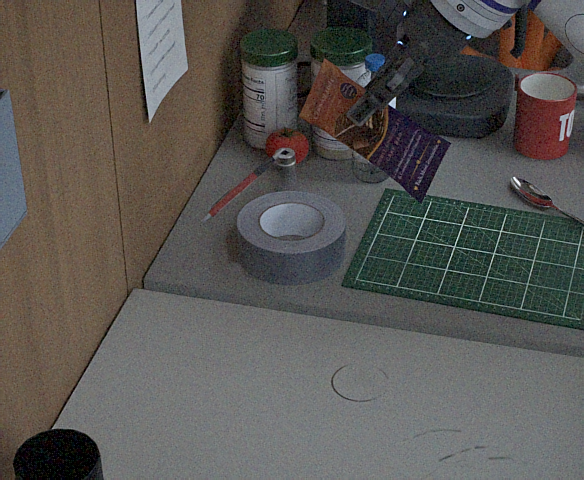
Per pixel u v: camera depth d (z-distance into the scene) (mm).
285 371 1438
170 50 1569
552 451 1334
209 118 1783
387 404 1394
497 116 1839
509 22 1393
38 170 1250
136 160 1518
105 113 1401
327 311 1548
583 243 1641
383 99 1427
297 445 1344
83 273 1405
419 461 1324
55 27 1239
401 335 1487
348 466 1319
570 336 1498
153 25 1500
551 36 2231
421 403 1394
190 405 1394
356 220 1691
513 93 1961
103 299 1477
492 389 1411
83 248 1394
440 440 1348
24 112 1199
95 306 1455
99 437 1355
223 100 1837
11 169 976
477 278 1583
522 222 1679
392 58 1423
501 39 2214
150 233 1606
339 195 1738
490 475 1307
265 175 1779
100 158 1405
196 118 1724
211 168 1794
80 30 1300
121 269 1522
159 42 1529
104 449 1341
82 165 1358
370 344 1474
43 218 1278
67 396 1409
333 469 1316
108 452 1337
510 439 1349
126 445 1345
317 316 1556
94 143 1382
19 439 1295
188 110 1685
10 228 989
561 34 1304
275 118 1800
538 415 1377
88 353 1454
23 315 1263
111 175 1446
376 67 1669
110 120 1416
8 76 1155
